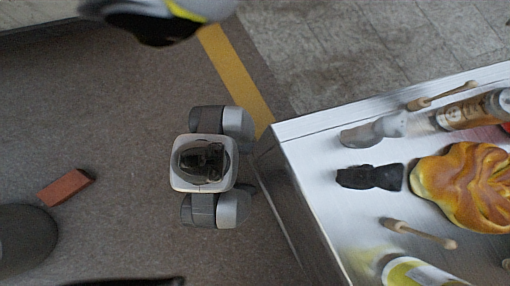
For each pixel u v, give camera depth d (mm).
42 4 845
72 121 1228
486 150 369
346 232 372
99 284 162
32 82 1247
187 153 437
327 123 399
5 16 851
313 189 379
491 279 375
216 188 481
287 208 651
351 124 402
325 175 384
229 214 531
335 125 399
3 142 1188
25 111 1220
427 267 319
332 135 396
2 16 847
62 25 936
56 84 1253
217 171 444
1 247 882
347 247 368
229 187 492
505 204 345
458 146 387
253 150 781
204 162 414
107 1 156
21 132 1202
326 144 393
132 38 1324
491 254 381
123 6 160
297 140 391
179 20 167
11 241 920
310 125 396
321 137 394
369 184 323
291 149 387
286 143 389
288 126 393
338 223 373
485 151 368
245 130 601
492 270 377
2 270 896
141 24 189
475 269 376
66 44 1293
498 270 378
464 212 351
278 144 389
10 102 1222
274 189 738
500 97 315
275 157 475
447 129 402
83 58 1286
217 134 503
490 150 369
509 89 318
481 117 337
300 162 385
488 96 324
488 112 324
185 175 439
